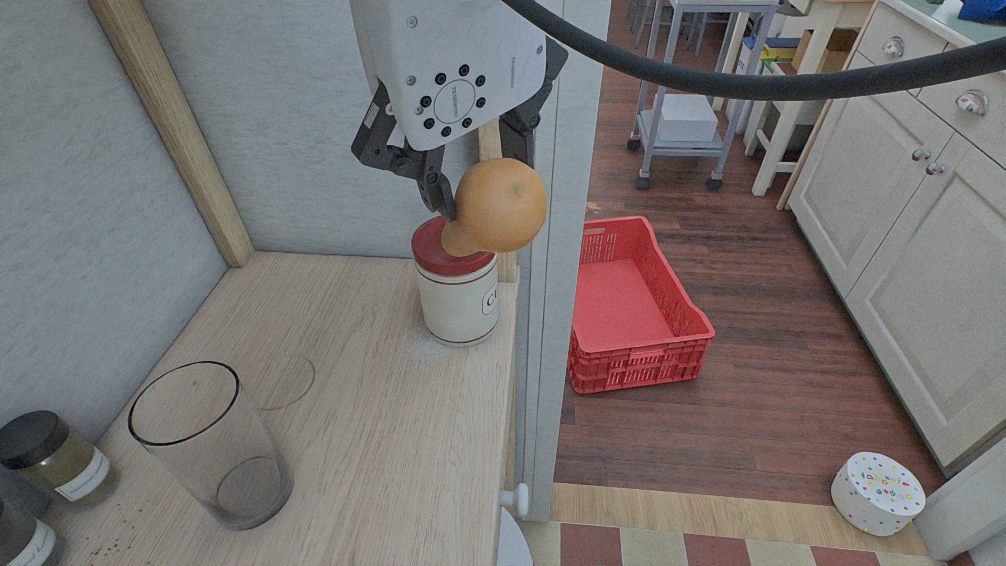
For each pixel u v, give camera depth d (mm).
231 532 439
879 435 1456
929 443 1424
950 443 1282
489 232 335
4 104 407
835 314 1801
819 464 1390
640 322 1752
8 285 415
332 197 649
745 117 2718
